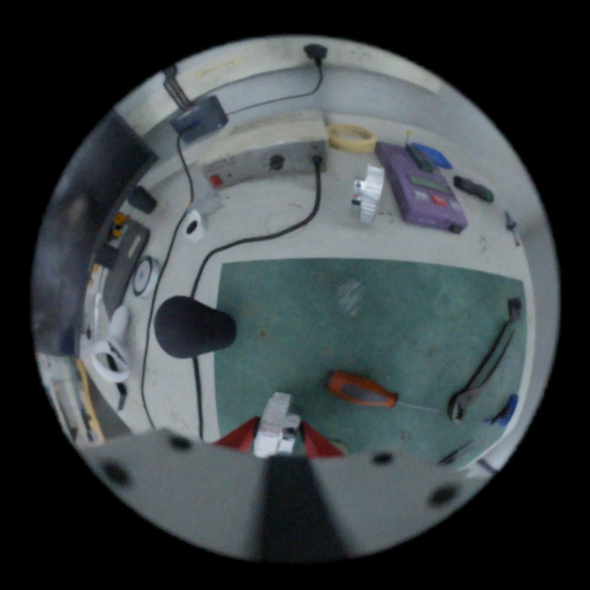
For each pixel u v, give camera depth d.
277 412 0.107
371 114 0.178
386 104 0.135
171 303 0.105
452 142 0.142
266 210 0.206
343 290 0.169
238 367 0.172
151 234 0.252
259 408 0.160
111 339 0.165
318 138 0.142
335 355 0.159
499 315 0.120
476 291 0.137
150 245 0.245
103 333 0.248
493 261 0.136
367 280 0.167
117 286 0.236
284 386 0.161
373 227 0.179
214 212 0.223
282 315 0.175
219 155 0.162
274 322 0.175
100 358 0.205
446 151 0.166
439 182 0.138
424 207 0.136
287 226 0.196
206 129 0.196
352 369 0.154
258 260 0.190
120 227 0.287
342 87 0.121
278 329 0.173
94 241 0.140
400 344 0.150
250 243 0.199
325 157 0.172
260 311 0.179
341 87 0.121
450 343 0.137
